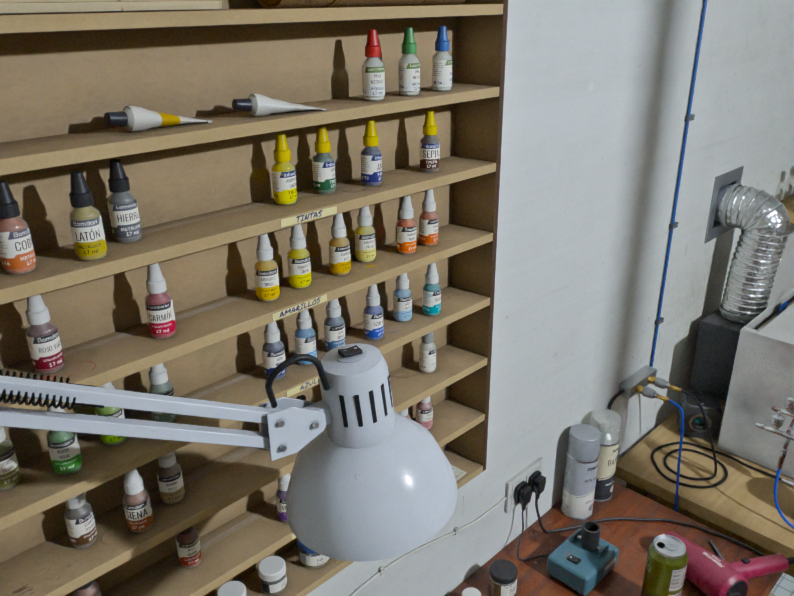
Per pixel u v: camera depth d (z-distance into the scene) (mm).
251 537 866
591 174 1304
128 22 569
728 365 1820
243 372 838
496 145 953
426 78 927
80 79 625
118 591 789
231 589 872
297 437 589
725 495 1605
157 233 685
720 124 1660
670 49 1387
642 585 1289
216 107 725
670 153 1513
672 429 1850
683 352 1901
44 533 719
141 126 628
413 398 974
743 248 1761
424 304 976
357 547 594
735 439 1727
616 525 1518
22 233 576
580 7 1136
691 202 1664
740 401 1690
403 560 1211
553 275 1306
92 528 711
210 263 771
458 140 997
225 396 788
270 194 802
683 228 1673
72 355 667
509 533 1466
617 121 1318
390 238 962
